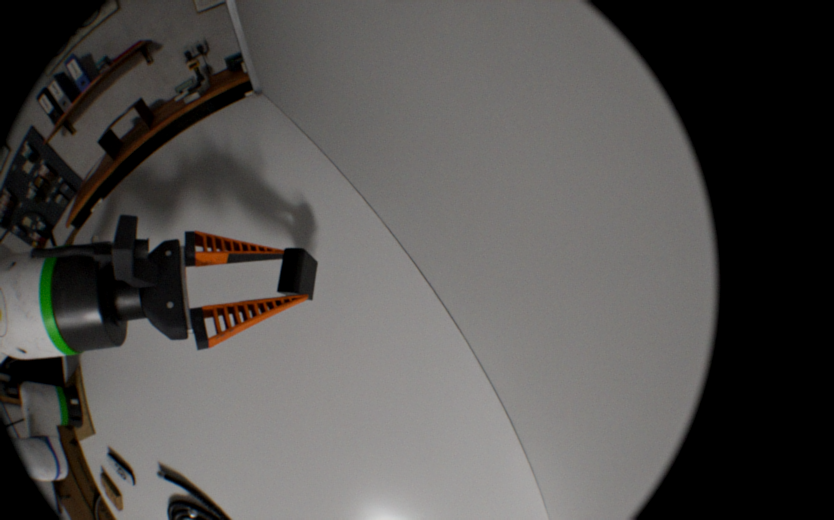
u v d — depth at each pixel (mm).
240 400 309
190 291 379
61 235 773
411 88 154
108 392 297
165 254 165
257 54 432
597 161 55
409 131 201
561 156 78
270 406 306
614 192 53
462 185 183
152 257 155
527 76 61
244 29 360
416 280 366
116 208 522
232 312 202
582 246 93
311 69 272
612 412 72
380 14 99
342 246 393
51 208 535
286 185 454
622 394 64
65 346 68
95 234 494
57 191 521
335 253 389
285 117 571
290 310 358
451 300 317
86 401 274
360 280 370
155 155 608
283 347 338
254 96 678
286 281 246
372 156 304
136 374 319
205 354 336
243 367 328
